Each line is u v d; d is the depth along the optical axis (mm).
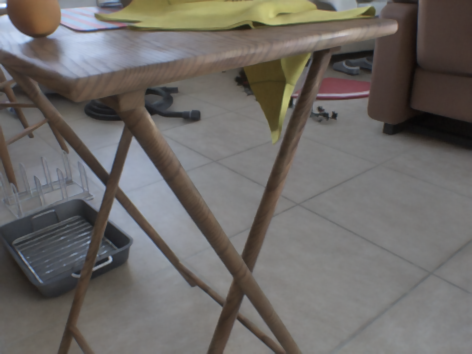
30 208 1440
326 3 2952
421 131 1891
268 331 931
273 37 380
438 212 1340
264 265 1133
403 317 955
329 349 883
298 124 495
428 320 945
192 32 423
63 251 1213
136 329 948
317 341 903
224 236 438
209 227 418
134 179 1610
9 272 1139
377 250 1176
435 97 1714
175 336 927
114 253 1093
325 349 884
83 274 808
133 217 869
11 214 1408
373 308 983
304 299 1015
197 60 314
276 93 672
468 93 1611
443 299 1001
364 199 1425
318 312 977
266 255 1171
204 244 1226
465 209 1351
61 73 279
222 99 2511
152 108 2196
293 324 947
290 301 1011
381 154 1745
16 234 1258
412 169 1614
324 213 1355
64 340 829
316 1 2915
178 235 1270
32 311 1007
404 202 1400
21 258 1165
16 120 2280
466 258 1133
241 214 1365
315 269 1112
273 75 661
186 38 390
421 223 1288
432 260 1130
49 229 1286
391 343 892
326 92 2533
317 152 1783
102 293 1055
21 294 1061
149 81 294
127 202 842
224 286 1065
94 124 2184
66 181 1613
